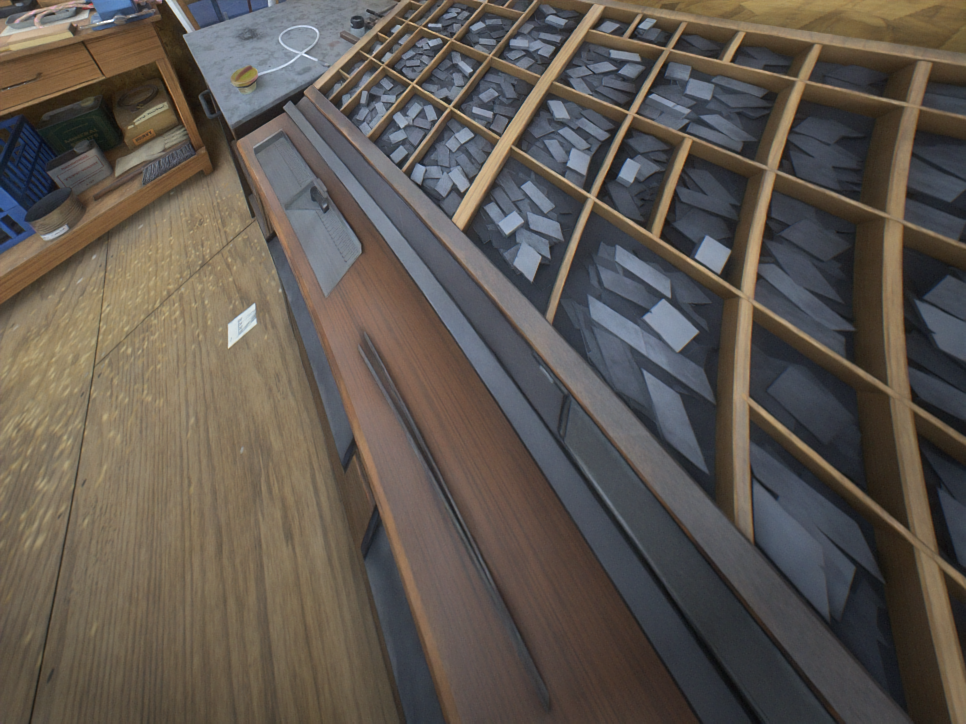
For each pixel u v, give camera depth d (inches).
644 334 9.32
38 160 44.85
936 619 7.17
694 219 10.51
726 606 7.37
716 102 12.68
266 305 37.08
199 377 33.60
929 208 10.20
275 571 26.96
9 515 30.68
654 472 7.85
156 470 30.38
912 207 10.23
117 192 43.52
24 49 29.89
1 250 39.11
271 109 20.39
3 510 30.92
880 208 9.97
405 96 16.29
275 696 24.89
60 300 40.69
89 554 28.68
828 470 7.80
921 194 10.44
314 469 29.27
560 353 8.86
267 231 26.07
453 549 8.46
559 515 8.80
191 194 49.63
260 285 38.62
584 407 8.40
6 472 32.19
